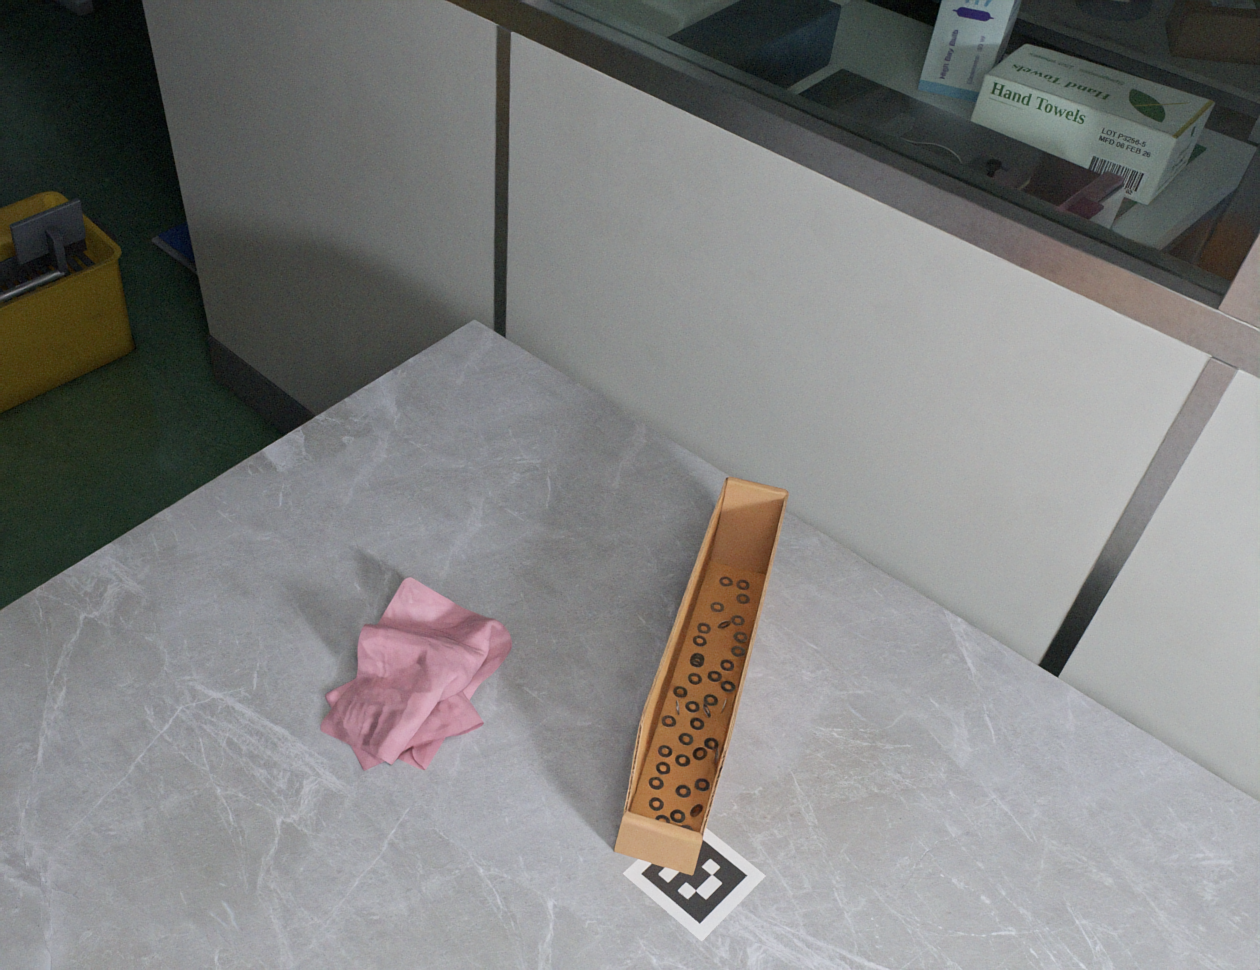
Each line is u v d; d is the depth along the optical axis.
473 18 1.516
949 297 1.221
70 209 2.441
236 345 2.549
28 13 3.897
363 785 1.152
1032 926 1.045
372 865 1.098
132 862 1.106
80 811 1.142
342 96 1.808
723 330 1.478
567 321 1.692
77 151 3.347
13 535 2.417
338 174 1.925
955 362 1.256
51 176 3.268
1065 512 1.253
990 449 1.281
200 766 1.170
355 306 2.101
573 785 1.146
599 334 1.656
